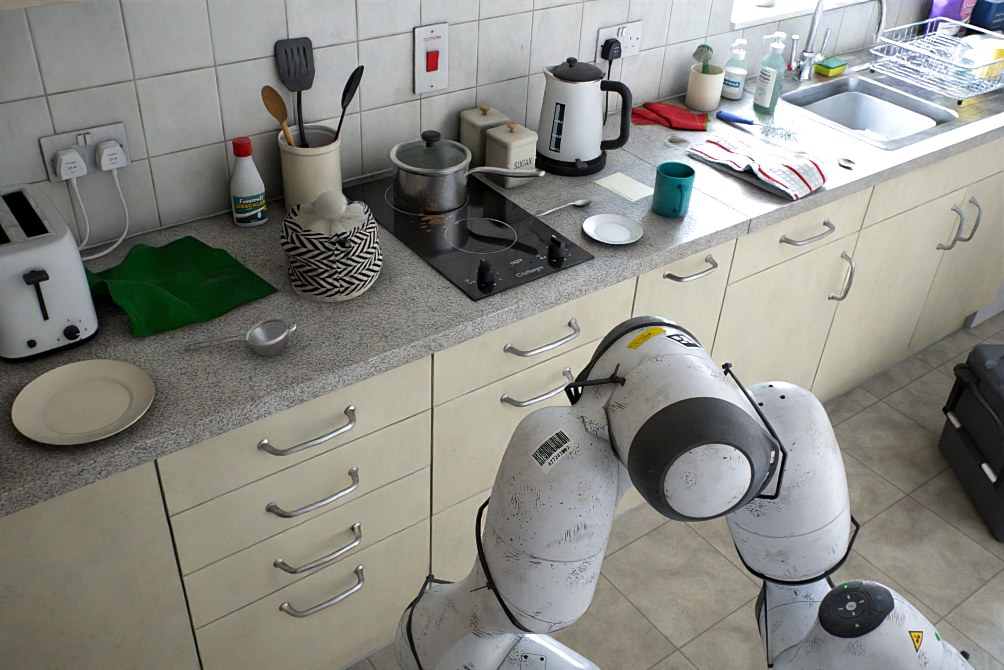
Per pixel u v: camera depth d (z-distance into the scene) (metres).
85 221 1.742
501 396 1.851
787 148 2.334
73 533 1.398
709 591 2.340
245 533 1.615
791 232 2.198
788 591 1.010
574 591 0.806
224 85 1.796
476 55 2.115
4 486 1.279
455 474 1.889
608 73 2.363
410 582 1.984
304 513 1.679
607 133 2.357
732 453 0.693
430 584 2.040
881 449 2.808
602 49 2.322
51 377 1.449
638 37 2.380
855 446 2.814
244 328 1.604
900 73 2.841
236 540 1.611
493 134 2.041
